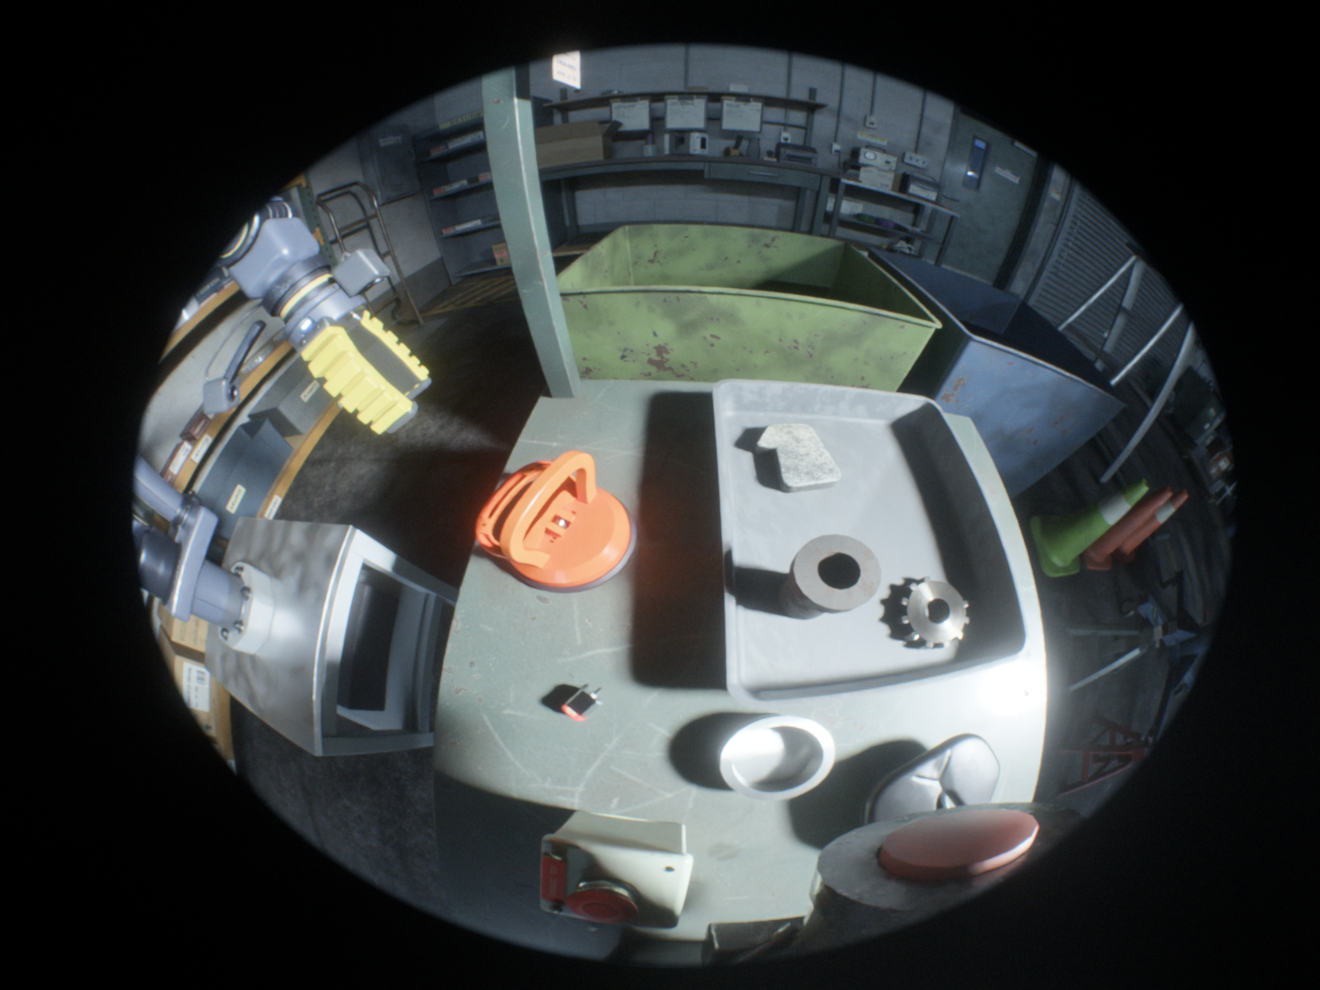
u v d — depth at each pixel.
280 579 0.329
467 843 0.151
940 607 0.285
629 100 0.792
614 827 0.167
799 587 0.223
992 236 1.508
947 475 0.359
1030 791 0.152
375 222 1.032
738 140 1.113
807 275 0.818
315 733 0.218
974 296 0.738
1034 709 0.213
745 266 0.817
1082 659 0.633
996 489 0.368
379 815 0.395
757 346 0.521
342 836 0.282
